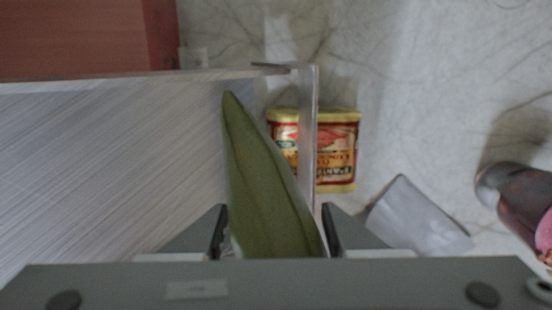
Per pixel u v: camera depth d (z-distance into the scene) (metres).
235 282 0.069
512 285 0.068
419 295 0.066
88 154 0.190
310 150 0.209
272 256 0.107
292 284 0.069
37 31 0.238
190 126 0.226
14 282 0.070
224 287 0.068
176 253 0.099
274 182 0.115
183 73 0.177
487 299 0.063
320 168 0.322
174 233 0.237
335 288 0.068
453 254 0.417
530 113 0.375
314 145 0.201
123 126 0.199
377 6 0.332
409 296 0.066
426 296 0.066
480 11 0.338
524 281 0.069
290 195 0.115
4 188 0.170
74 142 0.184
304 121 0.238
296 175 0.323
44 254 0.188
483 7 0.337
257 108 0.358
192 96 0.221
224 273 0.072
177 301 0.065
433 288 0.068
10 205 0.173
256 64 0.250
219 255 0.109
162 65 0.261
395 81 0.356
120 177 0.204
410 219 0.399
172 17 0.293
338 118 0.308
